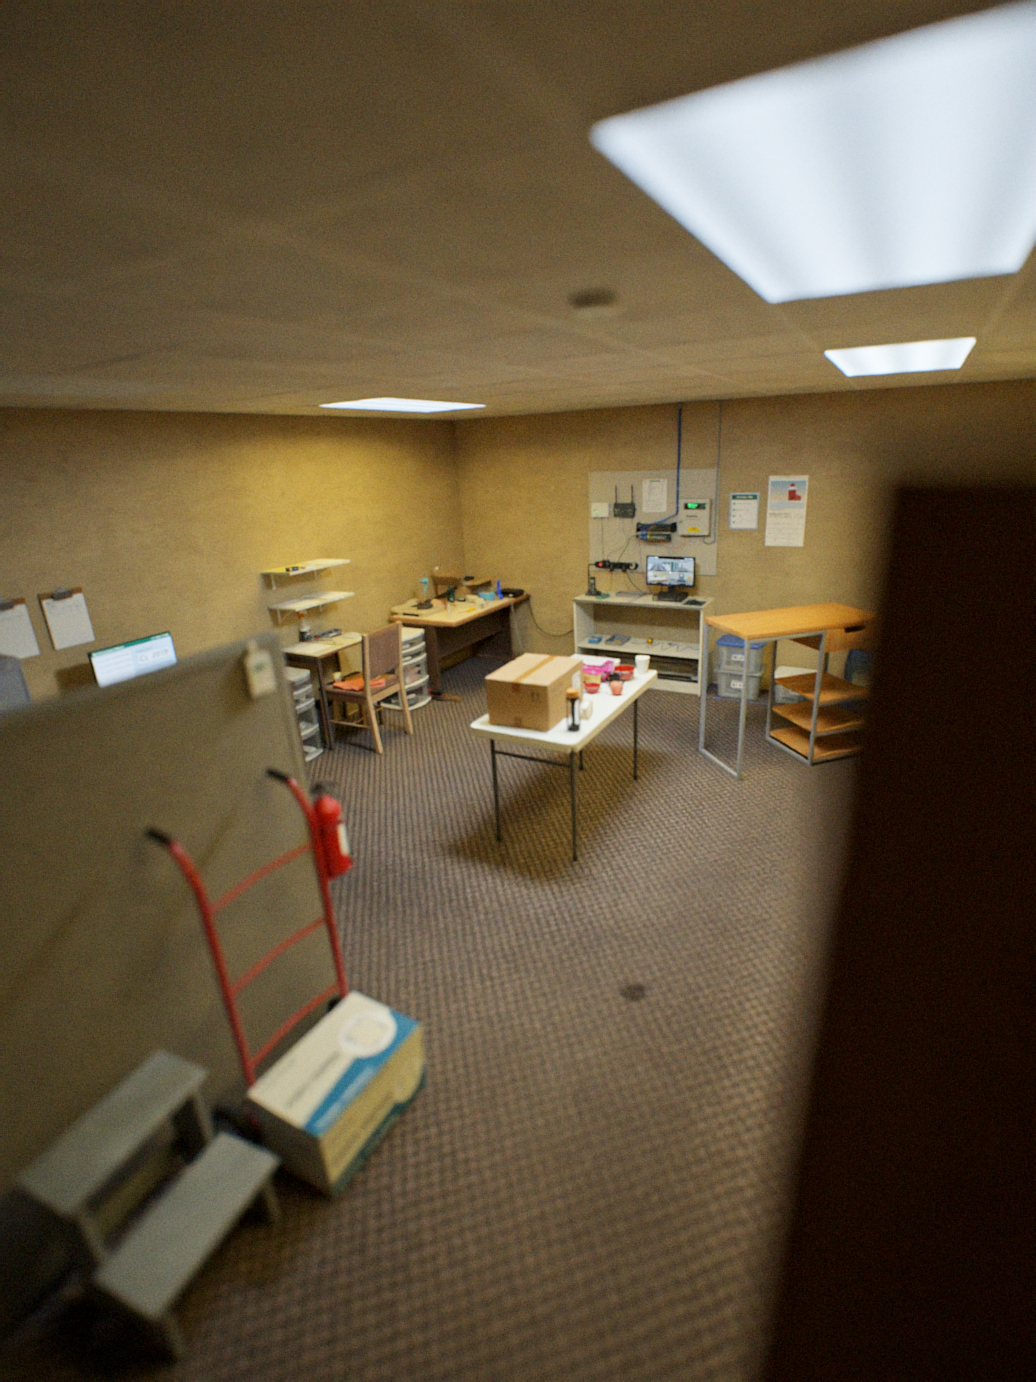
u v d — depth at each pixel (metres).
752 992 2.598
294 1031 2.372
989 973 0.349
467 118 0.778
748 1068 2.274
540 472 6.246
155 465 3.981
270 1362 1.553
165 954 1.878
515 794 4.243
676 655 5.773
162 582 4.118
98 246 1.131
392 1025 2.178
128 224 1.041
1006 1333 0.419
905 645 0.317
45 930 1.582
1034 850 0.319
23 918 1.536
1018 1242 0.394
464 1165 1.996
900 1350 0.465
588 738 3.292
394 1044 2.106
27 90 0.666
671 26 0.621
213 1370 1.541
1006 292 1.794
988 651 0.301
